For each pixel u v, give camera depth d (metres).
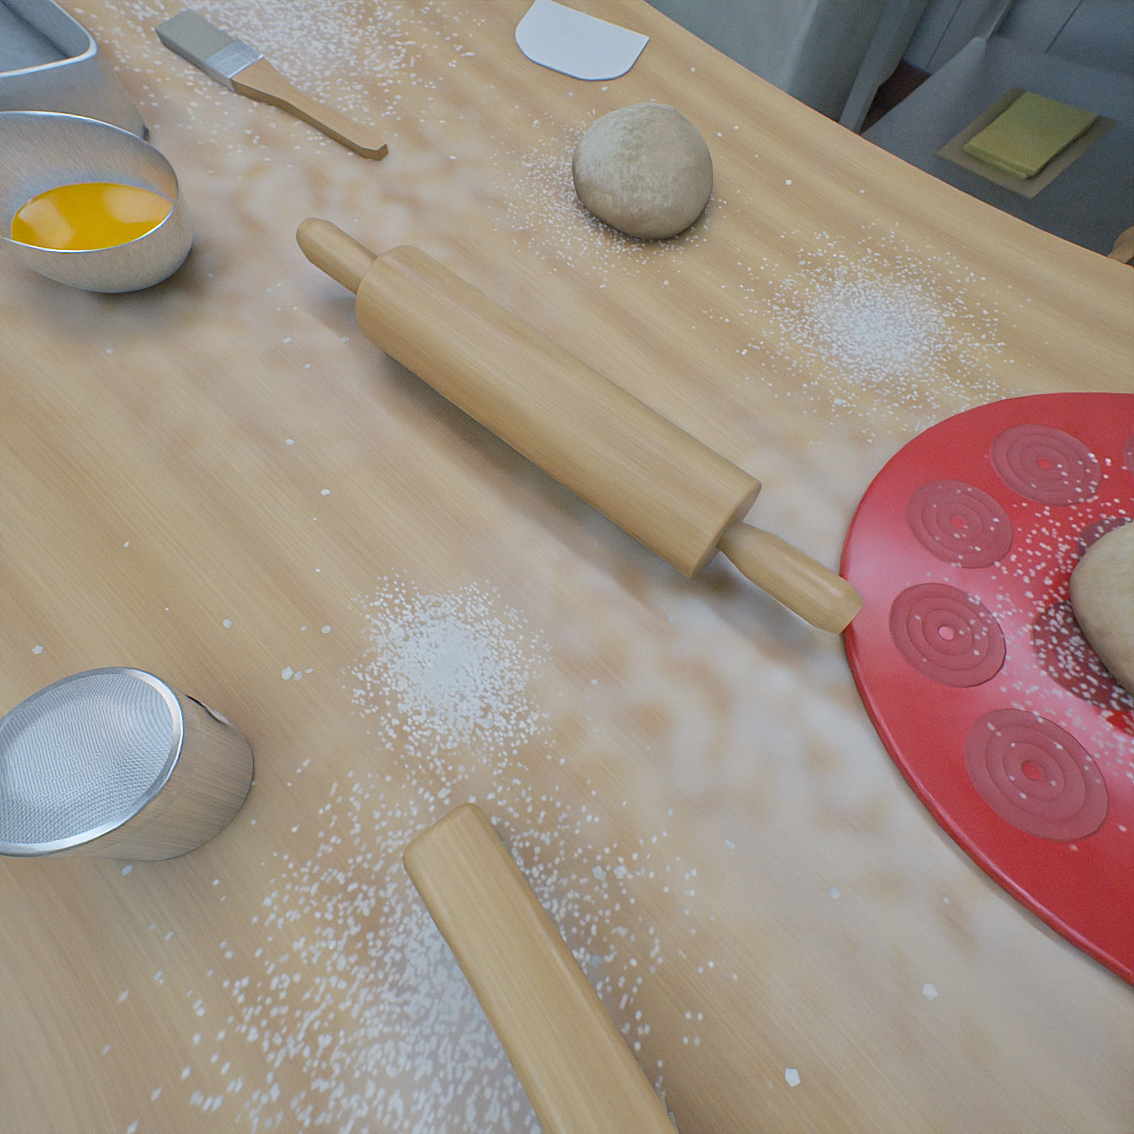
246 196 0.584
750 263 0.578
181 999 0.338
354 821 0.373
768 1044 0.338
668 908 0.361
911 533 0.454
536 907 0.298
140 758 0.298
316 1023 0.334
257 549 0.442
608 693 0.409
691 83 0.681
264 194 0.586
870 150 0.646
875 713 0.401
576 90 0.669
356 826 0.371
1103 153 1.729
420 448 0.482
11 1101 0.328
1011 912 0.369
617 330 0.540
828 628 0.395
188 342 0.514
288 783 0.380
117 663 0.406
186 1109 0.324
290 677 0.406
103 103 0.570
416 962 0.345
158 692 0.314
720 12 1.706
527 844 0.370
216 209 0.575
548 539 0.454
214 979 0.341
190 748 0.312
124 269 0.489
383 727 0.395
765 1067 0.335
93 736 0.297
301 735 0.392
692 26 1.771
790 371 0.528
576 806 0.380
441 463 0.478
